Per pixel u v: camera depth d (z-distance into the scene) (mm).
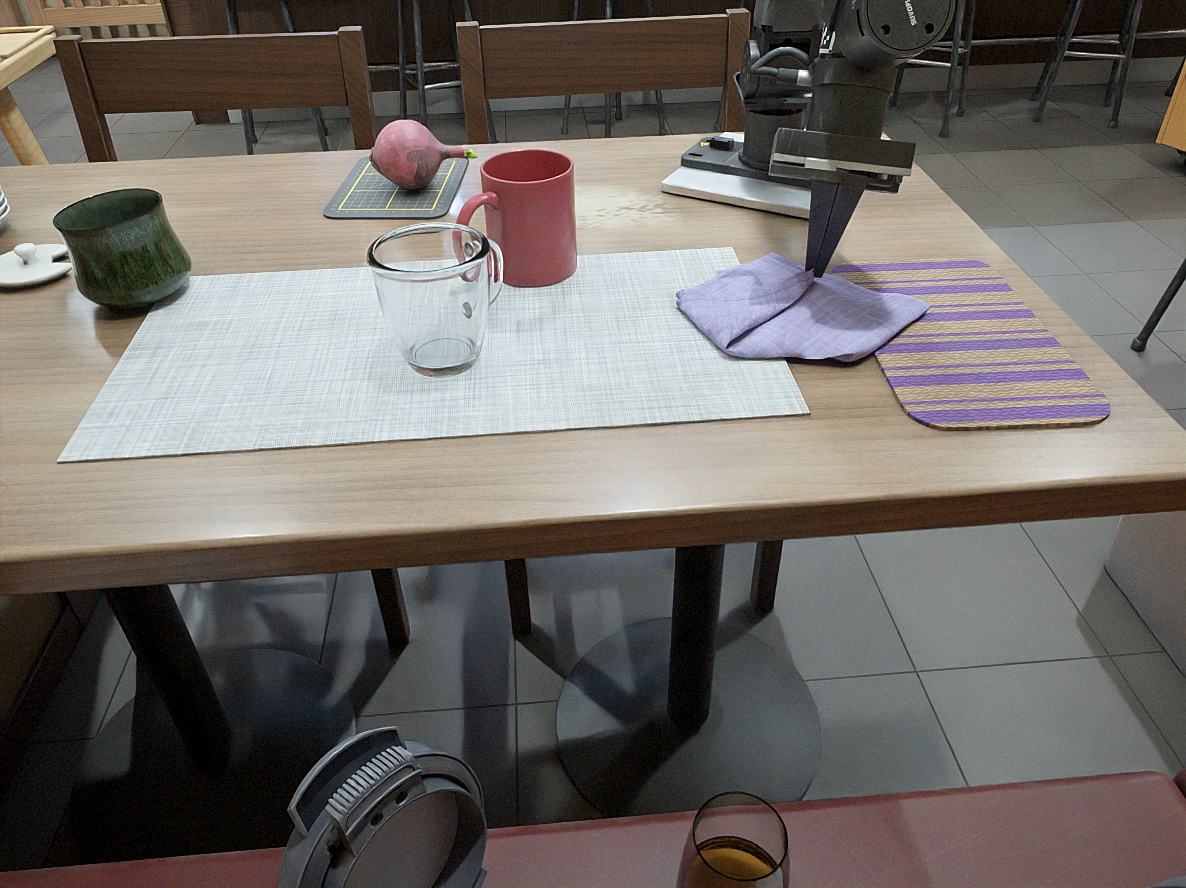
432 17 3284
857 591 1482
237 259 869
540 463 611
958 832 702
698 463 608
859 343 700
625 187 993
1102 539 1568
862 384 679
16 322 779
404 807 544
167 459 622
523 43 1285
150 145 3263
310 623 1450
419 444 631
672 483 592
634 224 916
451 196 975
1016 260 2414
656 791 1192
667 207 948
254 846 1145
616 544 584
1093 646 1383
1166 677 1335
